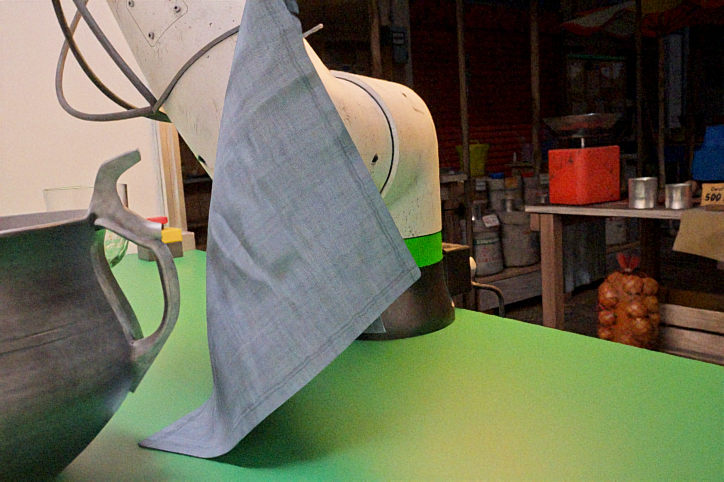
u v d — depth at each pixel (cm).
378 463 38.7
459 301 331.3
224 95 46.4
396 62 619.9
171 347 65.8
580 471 36.3
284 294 39.7
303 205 40.8
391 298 43.2
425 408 46.4
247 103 41.0
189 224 492.6
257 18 40.8
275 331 39.4
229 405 40.4
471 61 705.0
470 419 44.1
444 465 38.0
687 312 207.7
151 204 138.5
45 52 124.6
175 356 62.6
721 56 1197.3
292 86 41.0
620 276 209.9
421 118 63.3
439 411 45.7
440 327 65.8
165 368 59.2
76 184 129.6
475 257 337.8
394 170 56.2
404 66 638.3
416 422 44.1
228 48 46.6
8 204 122.9
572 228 231.0
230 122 41.5
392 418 45.1
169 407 49.7
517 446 39.8
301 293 40.0
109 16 130.9
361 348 61.4
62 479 39.3
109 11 130.8
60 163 127.6
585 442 39.7
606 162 200.9
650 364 52.3
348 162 42.3
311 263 40.5
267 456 40.6
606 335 207.8
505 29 720.0
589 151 197.6
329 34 585.2
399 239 44.1
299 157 41.0
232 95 41.6
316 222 41.0
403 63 628.0
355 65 574.6
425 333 64.5
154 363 60.9
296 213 40.6
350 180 42.3
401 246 44.2
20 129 123.1
